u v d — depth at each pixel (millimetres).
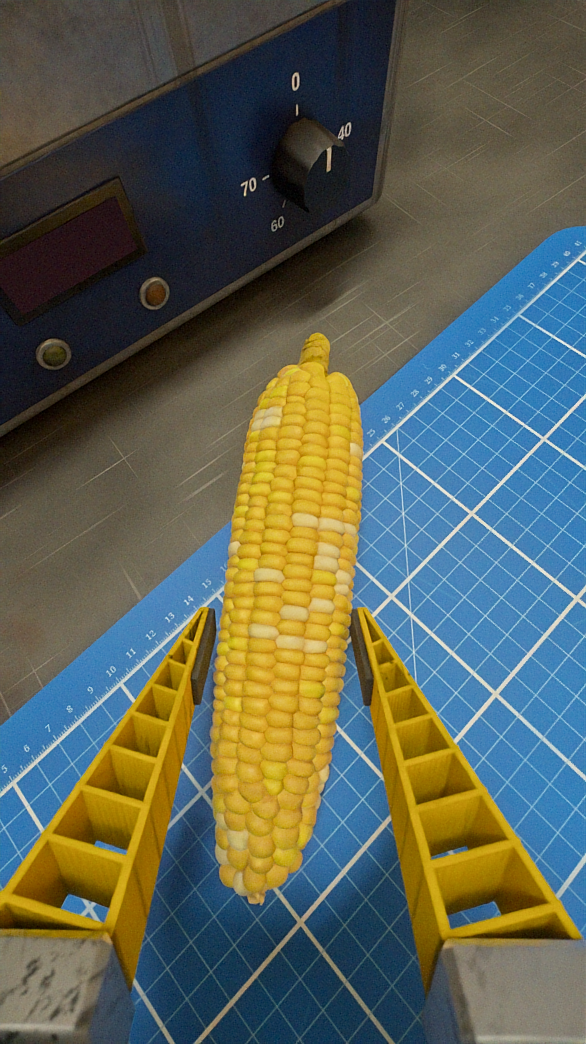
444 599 175
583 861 143
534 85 286
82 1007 58
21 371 182
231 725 131
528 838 146
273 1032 134
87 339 190
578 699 159
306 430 154
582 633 167
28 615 188
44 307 167
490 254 239
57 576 193
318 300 236
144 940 144
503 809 150
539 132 270
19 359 178
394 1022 133
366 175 216
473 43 307
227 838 126
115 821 90
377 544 185
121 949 71
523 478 190
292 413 158
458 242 244
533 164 261
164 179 160
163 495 203
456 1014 58
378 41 170
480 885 82
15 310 161
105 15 120
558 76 288
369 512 190
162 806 94
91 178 146
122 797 87
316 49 159
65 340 184
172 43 134
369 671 122
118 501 203
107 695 171
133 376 228
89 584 191
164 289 192
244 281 221
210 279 206
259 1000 137
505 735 157
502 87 288
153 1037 136
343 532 147
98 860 78
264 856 121
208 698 168
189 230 181
